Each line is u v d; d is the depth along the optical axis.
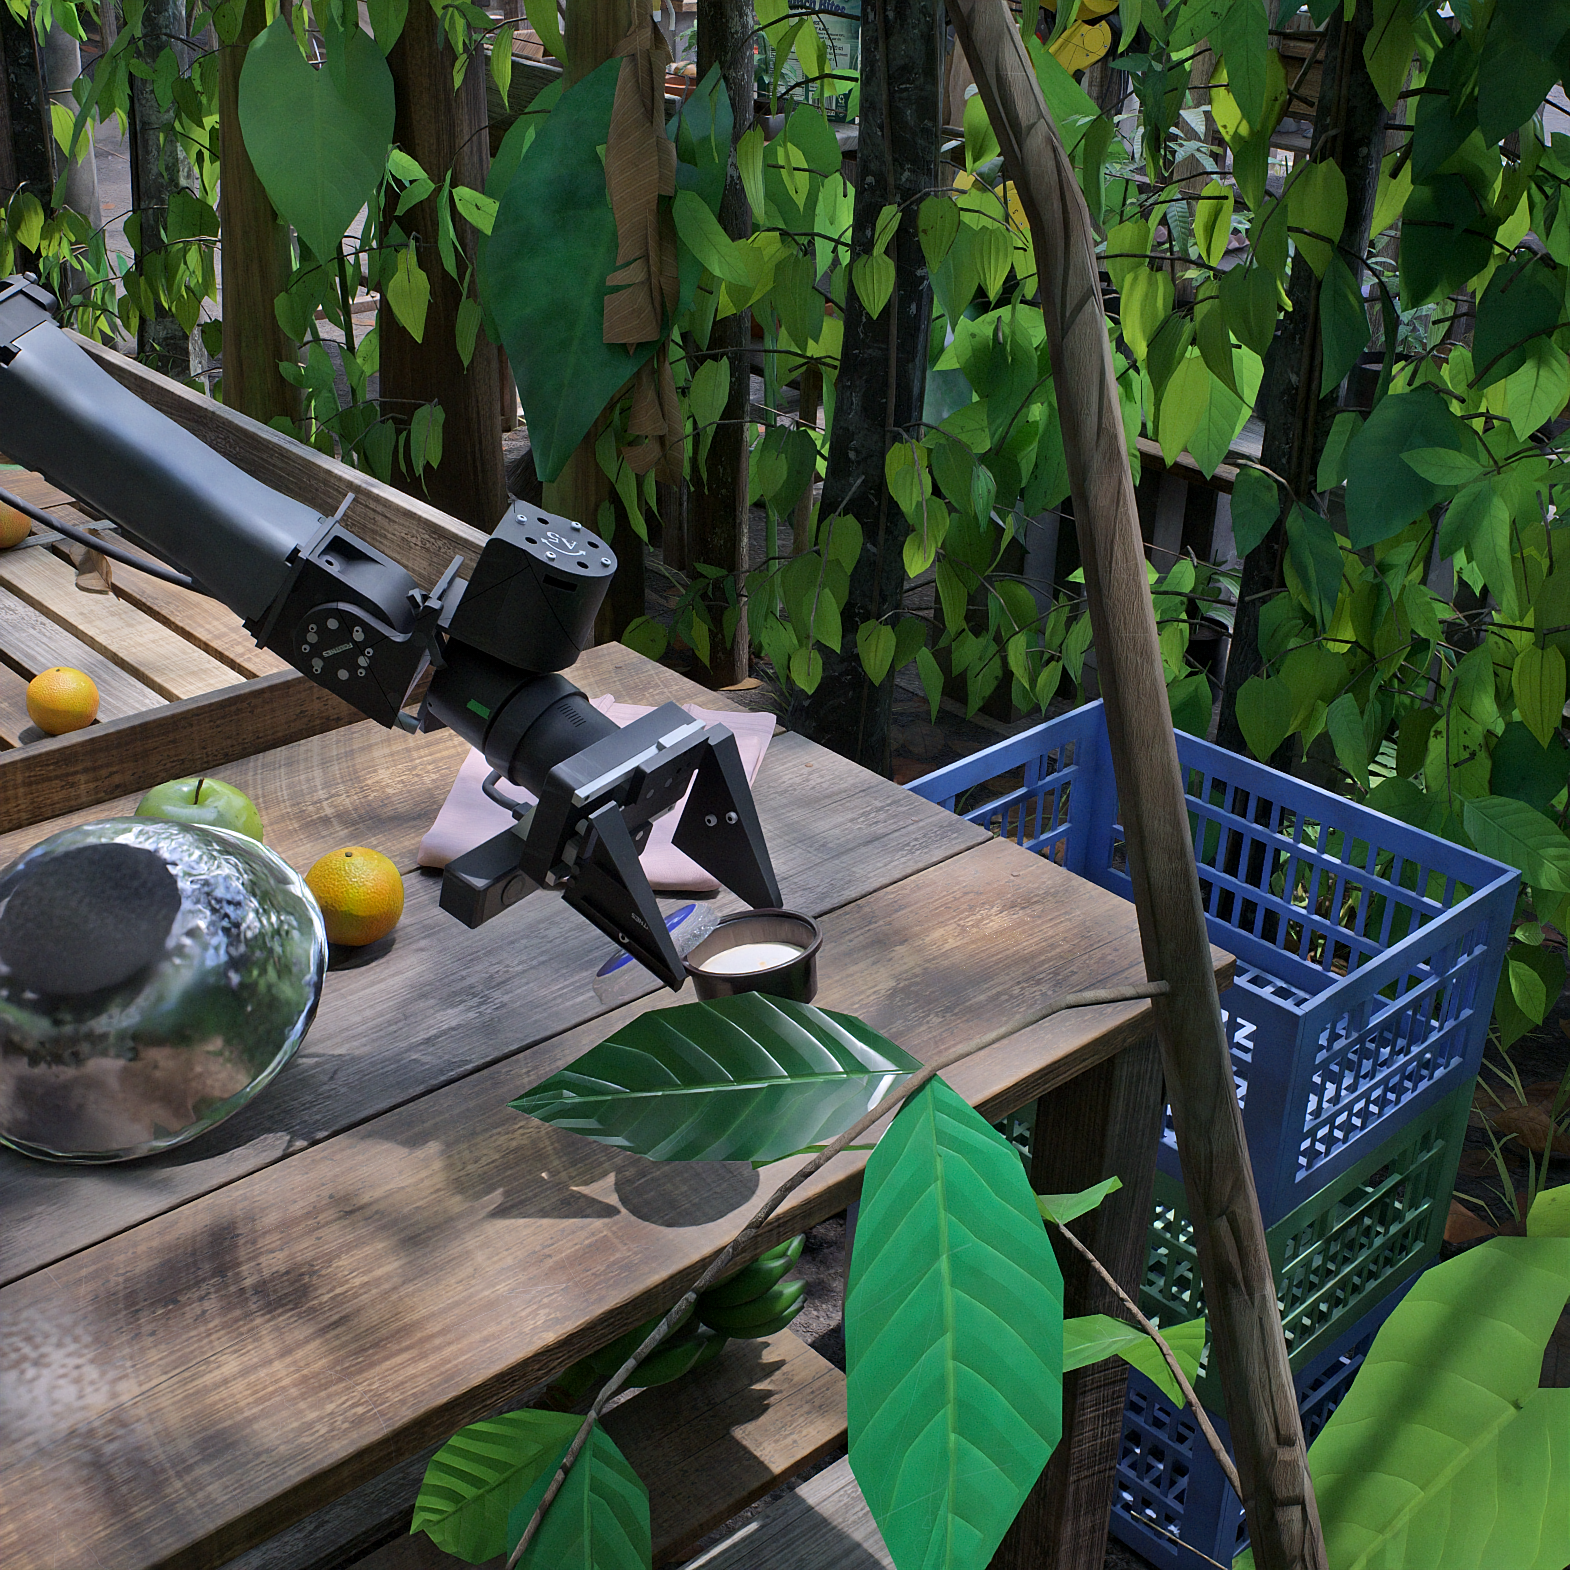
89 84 4.476
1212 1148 0.602
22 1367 0.987
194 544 1.069
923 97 2.789
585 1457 0.423
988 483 2.862
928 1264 0.490
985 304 3.331
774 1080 0.503
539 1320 1.024
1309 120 5.039
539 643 1.072
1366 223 2.404
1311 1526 0.647
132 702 1.678
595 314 3.002
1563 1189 1.465
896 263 2.874
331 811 1.475
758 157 2.926
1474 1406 1.217
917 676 3.671
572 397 3.009
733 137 3.206
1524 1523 1.145
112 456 1.052
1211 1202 0.608
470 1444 0.435
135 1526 0.906
